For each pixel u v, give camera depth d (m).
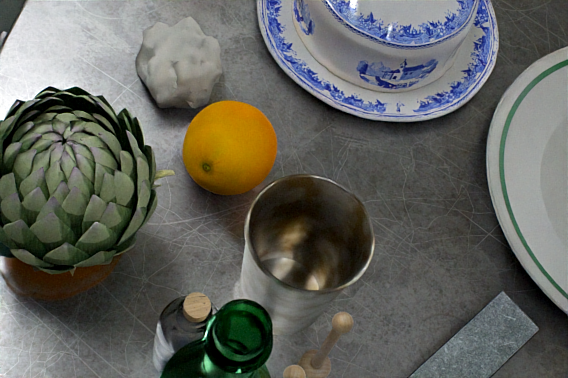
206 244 0.658
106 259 0.559
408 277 0.675
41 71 0.698
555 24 0.810
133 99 0.701
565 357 0.668
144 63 0.687
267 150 0.639
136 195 0.581
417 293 0.670
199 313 0.527
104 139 0.538
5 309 0.612
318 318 0.648
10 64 0.696
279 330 0.624
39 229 0.526
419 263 0.681
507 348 0.635
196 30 0.697
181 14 0.744
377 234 0.686
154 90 0.674
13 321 0.609
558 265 0.688
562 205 0.720
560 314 0.683
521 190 0.712
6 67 0.694
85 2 0.733
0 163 0.525
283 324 0.611
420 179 0.714
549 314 0.681
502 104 0.736
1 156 0.522
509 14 0.806
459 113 0.749
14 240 0.538
